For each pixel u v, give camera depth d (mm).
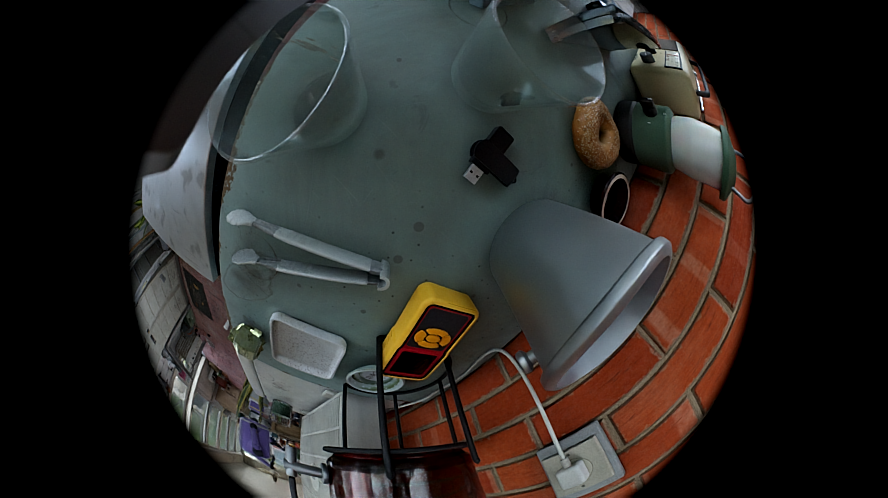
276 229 128
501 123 144
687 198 108
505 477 139
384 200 156
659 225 154
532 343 121
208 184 91
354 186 144
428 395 358
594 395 145
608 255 84
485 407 268
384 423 126
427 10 78
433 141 142
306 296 179
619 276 72
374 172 143
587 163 164
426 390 340
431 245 185
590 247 97
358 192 147
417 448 113
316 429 284
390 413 478
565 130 155
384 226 166
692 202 99
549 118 147
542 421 178
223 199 106
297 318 190
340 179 139
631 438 57
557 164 172
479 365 325
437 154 148
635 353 129
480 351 298
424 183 157
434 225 176
